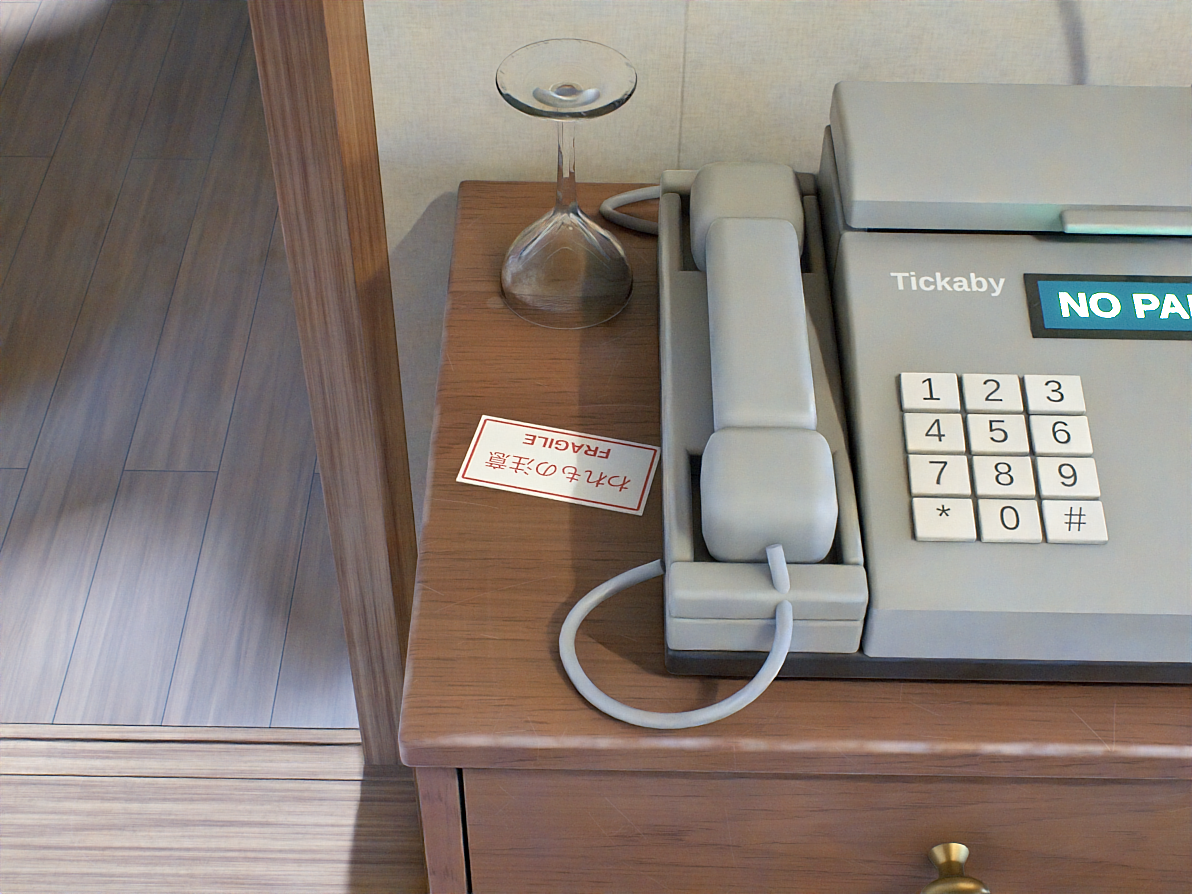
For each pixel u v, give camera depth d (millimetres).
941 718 651
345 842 1494
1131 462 658
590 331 801
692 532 642
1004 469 651
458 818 700
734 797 686
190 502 1770
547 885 738
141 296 1994
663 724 635
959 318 695
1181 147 718
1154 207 707
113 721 1580
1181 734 647
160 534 1739
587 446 748
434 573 698
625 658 669
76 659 1629
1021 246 716
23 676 1614
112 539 1734
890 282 705
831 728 647
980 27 827
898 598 625
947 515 640
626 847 715
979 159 713
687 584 621
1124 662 645
